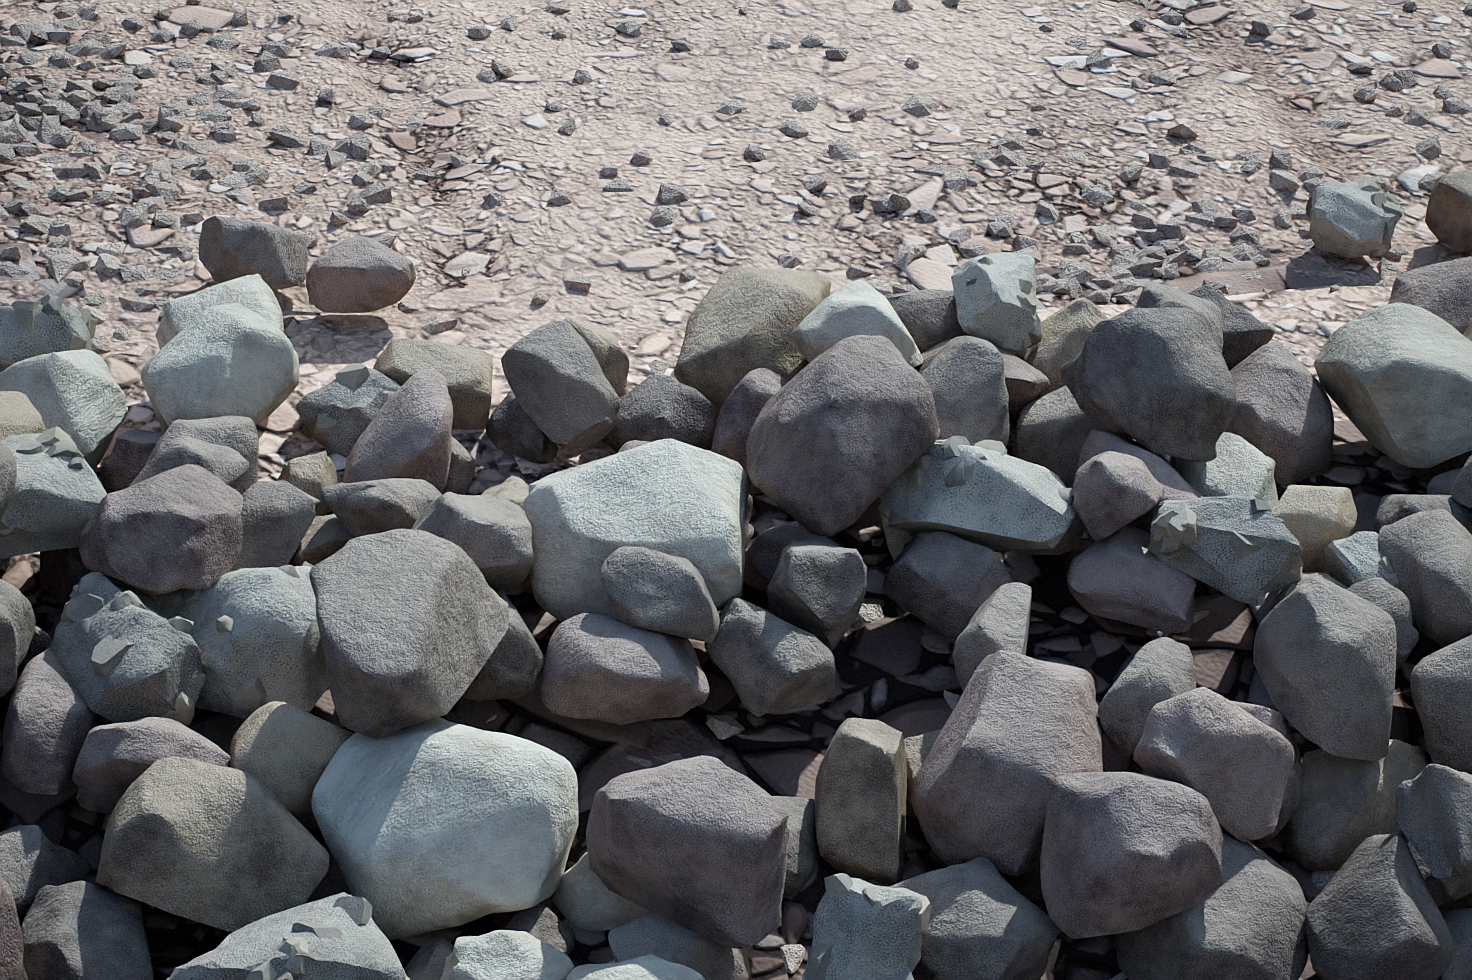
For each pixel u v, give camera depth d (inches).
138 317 43.59
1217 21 52.66
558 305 44.27
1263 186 47.49
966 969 33.93
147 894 33.71
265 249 43.69
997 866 34.93
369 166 46.85
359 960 32.33
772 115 49.13
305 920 32.76
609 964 33.17
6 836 34.77
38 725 35.05
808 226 46.20
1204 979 33.88
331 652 34.15
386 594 34.58
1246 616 39.22
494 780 34.24
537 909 34.66
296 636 36.11
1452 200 45.53
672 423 40.81
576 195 46.66
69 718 35.25
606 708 36.23
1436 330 40.75
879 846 35.39
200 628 36.43
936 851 35.45
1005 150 47.97
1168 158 47.93
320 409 40.95
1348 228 45.16
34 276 44.21
